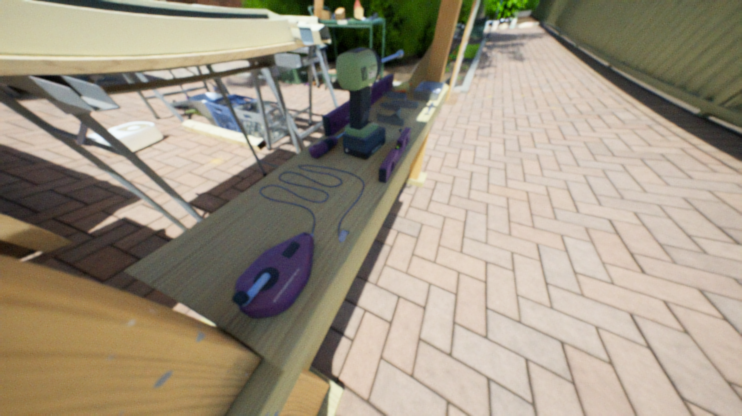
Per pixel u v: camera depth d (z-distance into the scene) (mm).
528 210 1224
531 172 1502
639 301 869
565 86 2903
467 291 878
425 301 850
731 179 1387
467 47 5477
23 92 2651
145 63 537
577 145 1756
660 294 892
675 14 2729
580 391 678
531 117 2224
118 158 1705
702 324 828
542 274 937
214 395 195
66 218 1240
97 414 125
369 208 388
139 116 2342
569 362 723
